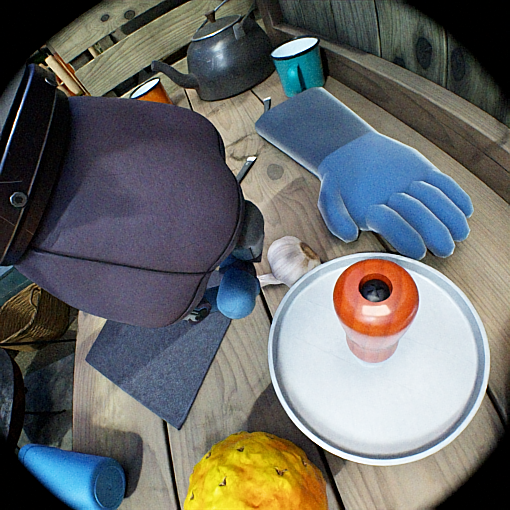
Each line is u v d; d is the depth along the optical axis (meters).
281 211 0.320
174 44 0.635
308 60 0.384
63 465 0.192
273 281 0.256
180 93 0.663
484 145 0.221
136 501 0.206
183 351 0.265
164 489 0.205
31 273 0.068
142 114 0.077
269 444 0.135
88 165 0.060
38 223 0.057
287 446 0.138
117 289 0.076
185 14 0.586
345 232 0.241
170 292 0.083
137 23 0.910
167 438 0.232
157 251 0.073
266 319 0.255
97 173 0.061
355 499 0.161
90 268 0.069
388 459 0.116
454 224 0.199
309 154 0.311
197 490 0.121
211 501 0.109
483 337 0.127
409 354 0.146
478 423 0.156
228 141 0.445
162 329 0.288
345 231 0.241
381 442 0.129
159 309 0.084
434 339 0.145
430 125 0.282
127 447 0.236
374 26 0.310
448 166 0.268
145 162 0.067
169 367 0.261
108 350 0.301
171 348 0.272
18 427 1.030
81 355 0.318
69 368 1.490
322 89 0.379
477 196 0.239
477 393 0.117
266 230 0.313
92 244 0.065
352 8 0.325
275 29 0.559
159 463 0.219
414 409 0.131
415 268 0.164
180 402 0.238
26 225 0.055
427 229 0.203
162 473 0.213
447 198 0.209
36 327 1.475
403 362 0.145
